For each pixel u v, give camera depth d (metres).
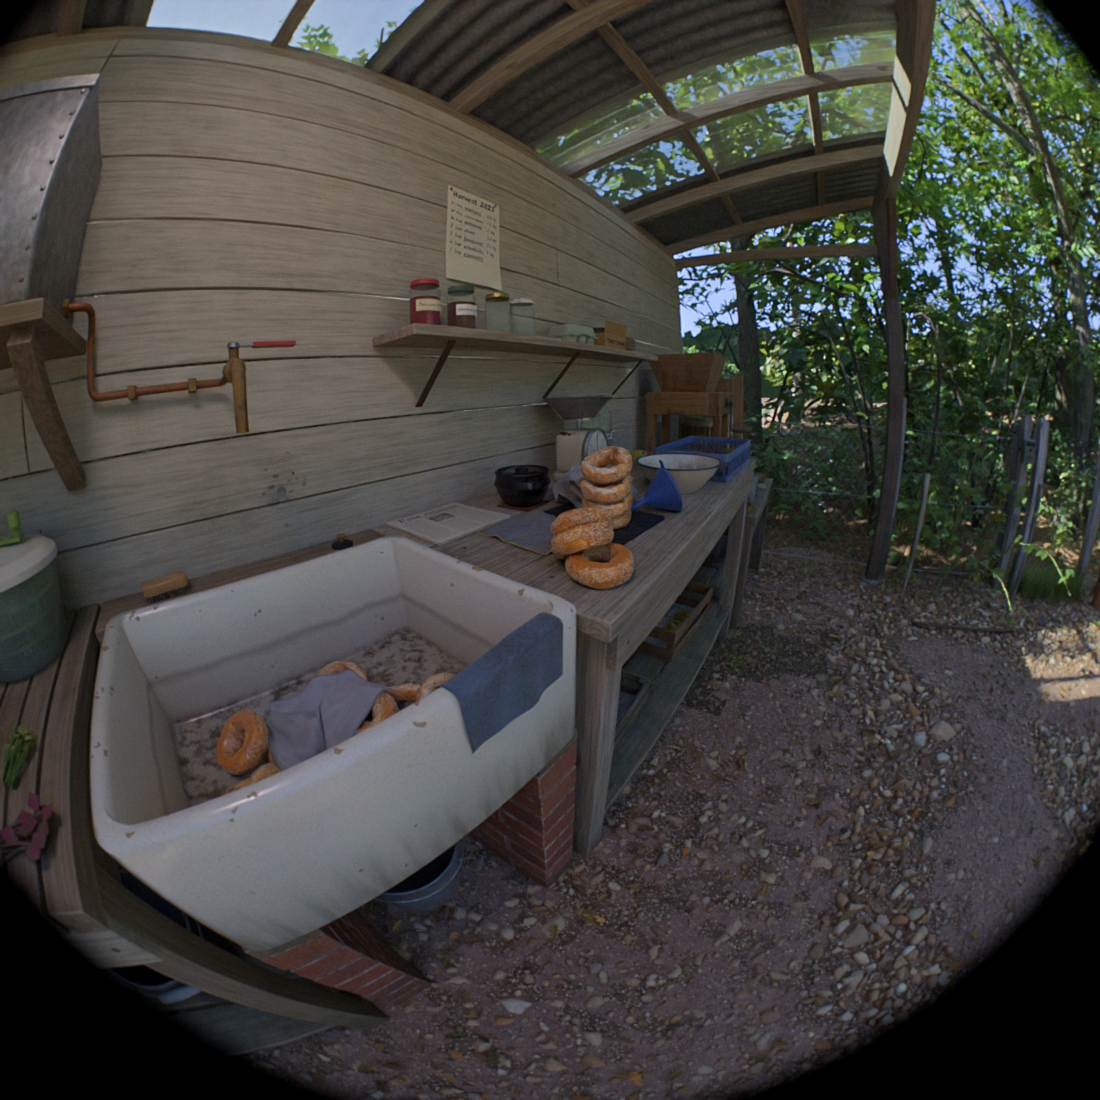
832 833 0.506
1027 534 0.990
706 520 0.822
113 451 0.405
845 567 2.036
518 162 1.131
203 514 0.554
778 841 0.558
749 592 1.967
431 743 0.287
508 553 0.709
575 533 0.590
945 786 0.419
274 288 0.630
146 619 0.351
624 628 0.516
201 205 0.461
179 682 0.376
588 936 0.405
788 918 0.306
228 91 0.404
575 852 0.672
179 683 0.376
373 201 0.764
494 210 1.072
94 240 0.302
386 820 0.240
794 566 2.174
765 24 0.545
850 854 0.410
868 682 1.054
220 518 0.582
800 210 1.752
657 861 0.606
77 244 0.254
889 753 0.680
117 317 0.382
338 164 0.671
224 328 0.560
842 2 0.328
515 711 0.376
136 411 0.438
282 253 0.625
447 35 0.651
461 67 0.803
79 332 0.322
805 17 0.461
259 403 0.636
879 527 1.731
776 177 1.352
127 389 0.404
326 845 0.188
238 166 0.494
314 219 0.662
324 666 0.600
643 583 0.566
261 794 0.164
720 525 0.977
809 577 2.014
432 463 0.994
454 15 0.586
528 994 0.241
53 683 0.156
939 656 0.970
